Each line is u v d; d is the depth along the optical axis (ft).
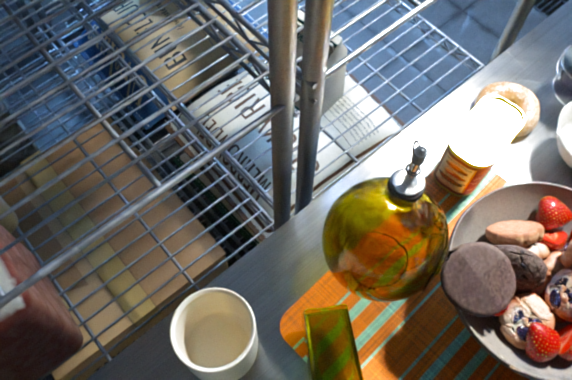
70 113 5.660
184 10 1.978
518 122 2.143
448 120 2.477
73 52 1.897
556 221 2.017
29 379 2.504
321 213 2.277
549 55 2.643
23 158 4.183
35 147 4.223
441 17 6.229
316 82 1.851
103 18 4.951
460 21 6.204
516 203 2.084
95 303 3.258
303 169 2.378
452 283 1.817
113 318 3.216
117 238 3.432
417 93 5.769
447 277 1.821
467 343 2.039
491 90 2.447
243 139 3.898
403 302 2.106
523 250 1.849
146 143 5.503
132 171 3.636
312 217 2.269
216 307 1.968
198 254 3.382
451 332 2.056
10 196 3.569
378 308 2.096
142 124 1.767
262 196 3.144
